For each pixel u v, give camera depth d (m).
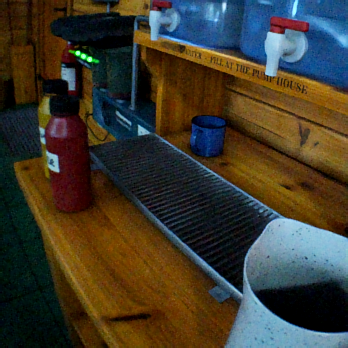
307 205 0.671
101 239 0.491
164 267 0.461
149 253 0.483
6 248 1.254
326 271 0.275
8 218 1.435
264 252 0.263
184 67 0.871
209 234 0.542
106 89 1.409
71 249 0.457
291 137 0.897
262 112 0.955
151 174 0.695
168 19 0.624
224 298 0.422
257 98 0.960
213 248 0.511
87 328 0.784
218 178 0.687
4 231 1.346
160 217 0.536
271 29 0.420
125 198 0.606
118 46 1.192
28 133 2.329
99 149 0.725
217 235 0.516
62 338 0.942
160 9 0.607
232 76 1.015
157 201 0.607
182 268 0.465
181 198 0.629
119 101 1.302
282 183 0.744
